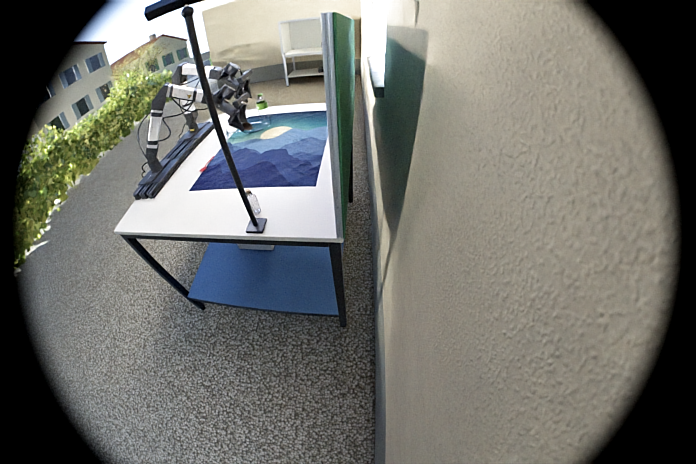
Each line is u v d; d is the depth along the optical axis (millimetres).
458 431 202
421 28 337
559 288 108
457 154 274
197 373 1180
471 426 179
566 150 98
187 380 1138
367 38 2039
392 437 563
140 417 888
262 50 4844
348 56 603
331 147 471
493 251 197
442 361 299
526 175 144
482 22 151
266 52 4902
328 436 994
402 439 446
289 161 983
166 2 202
